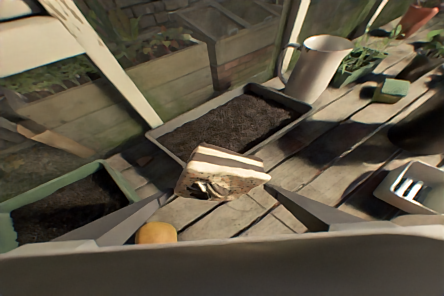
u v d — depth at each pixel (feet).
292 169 1.059
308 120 1.285
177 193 0.439
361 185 0.993
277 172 1.054
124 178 1.060
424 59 1.241
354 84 1.492
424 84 1.436
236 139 1.087
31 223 0.852
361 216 0.879
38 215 0.881
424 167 0.886
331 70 1.065
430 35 1.134
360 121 1.247
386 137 1.152
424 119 0.890
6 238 0.788
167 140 1.112
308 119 1.291
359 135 1.176
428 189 0.886
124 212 0.260
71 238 0.182
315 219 0.216
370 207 0.902
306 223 0.241
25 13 0.591
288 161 1.093
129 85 0.962
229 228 0.887
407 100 1.340
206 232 0.883
